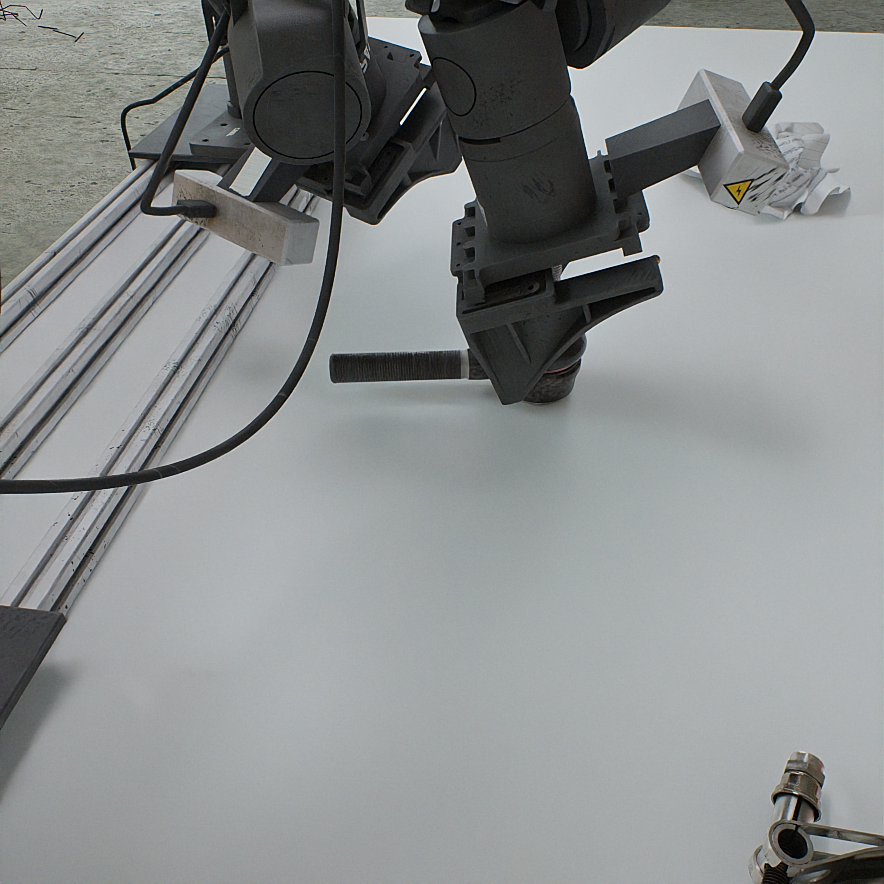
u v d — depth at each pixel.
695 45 1.040
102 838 0.279
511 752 0.303
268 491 0.411
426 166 0.504
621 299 0.382
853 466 0.423
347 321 0.534
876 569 0.370
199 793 0.291
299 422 0.453
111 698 0.321
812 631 0.344
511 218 0.372
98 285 0.572
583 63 0.365
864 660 0.333
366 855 0.274
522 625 0.347
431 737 0.307
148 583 0.365
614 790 0.291
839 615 0.350
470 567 0.372
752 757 0.301
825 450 0.433
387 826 0.282
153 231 0.638
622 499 0.405
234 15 0.341
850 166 0.732
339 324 0.532
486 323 0.387
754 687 0.323
